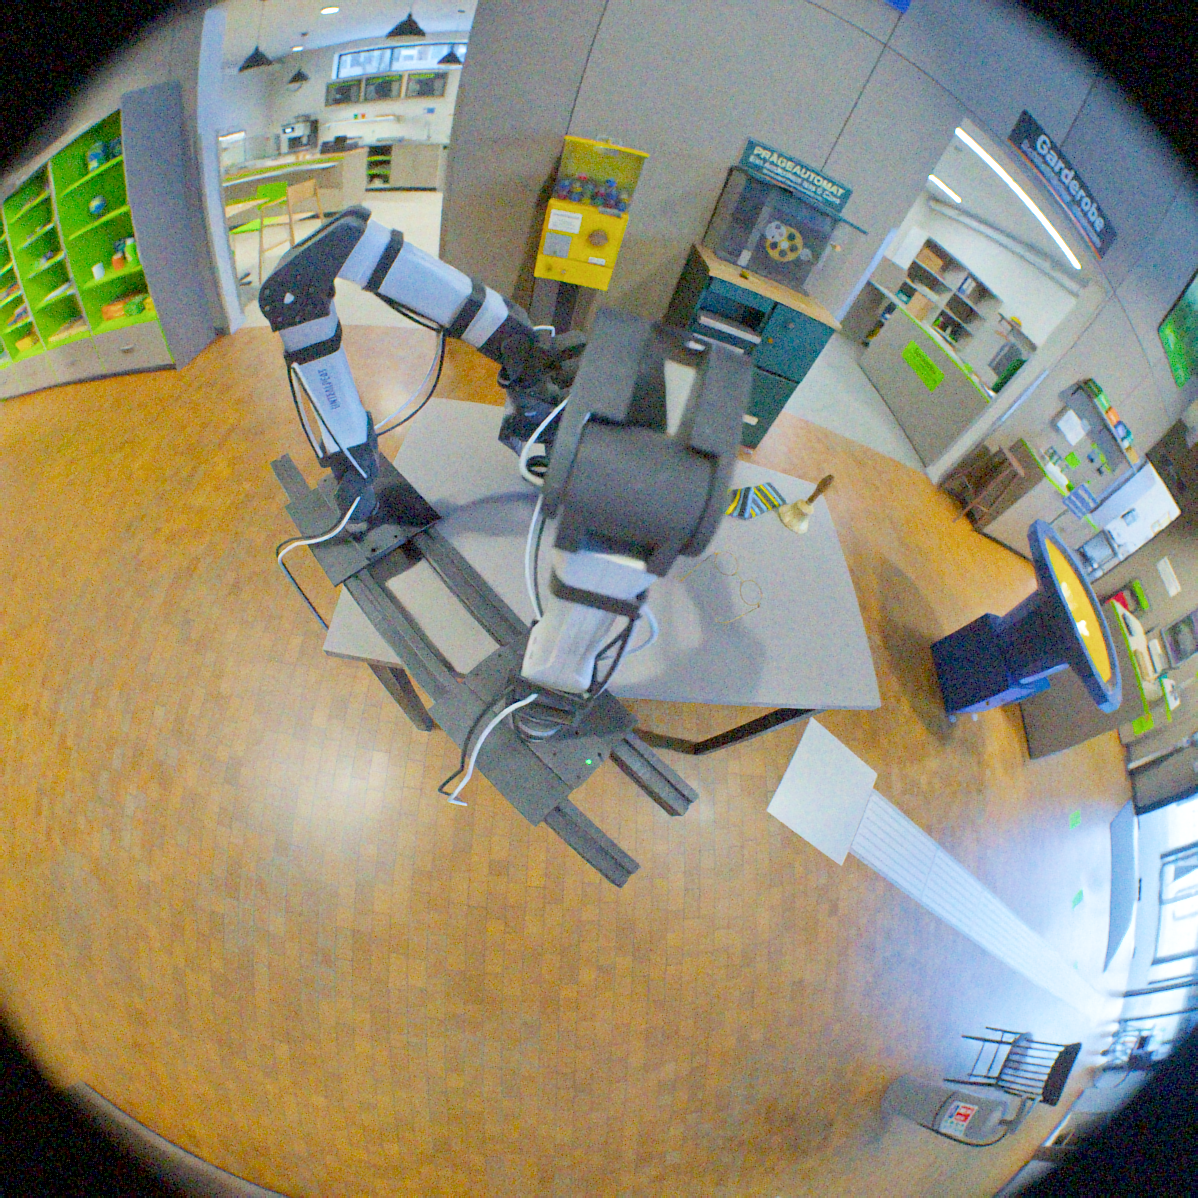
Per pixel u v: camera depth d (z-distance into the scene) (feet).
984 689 5.028
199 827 2.693
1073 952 3.451
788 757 4.705
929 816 4.697
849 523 7.330
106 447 4.133
